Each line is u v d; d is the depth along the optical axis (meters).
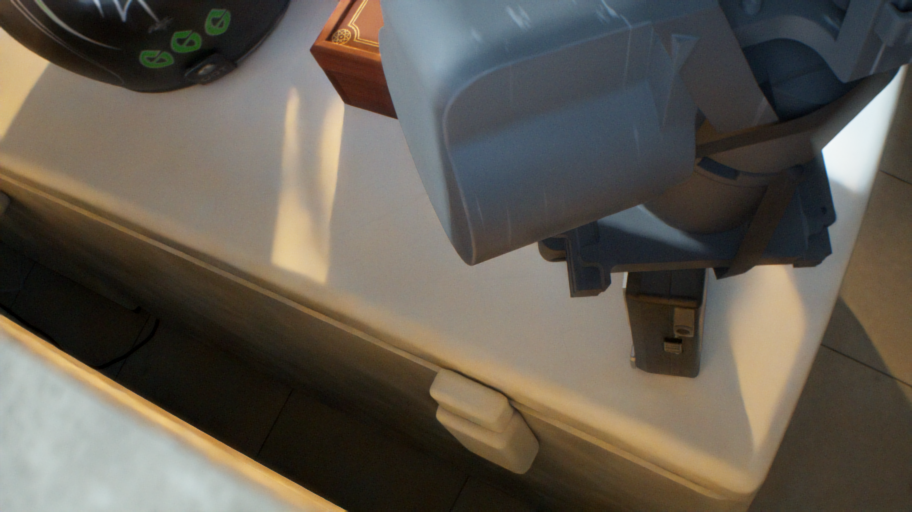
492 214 0.186
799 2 0.156
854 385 1.277
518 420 0.622
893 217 1.319
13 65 0.784
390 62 0.202
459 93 0.163
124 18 0.562
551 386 0.552
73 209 0.791
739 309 0.527
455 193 0.188
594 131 0.180
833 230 0.521
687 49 0.157
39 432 0.139
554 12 0.162
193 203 0.668
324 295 0.617
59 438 0.137
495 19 0.163
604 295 0.556
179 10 0.574
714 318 0.531
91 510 0.132
